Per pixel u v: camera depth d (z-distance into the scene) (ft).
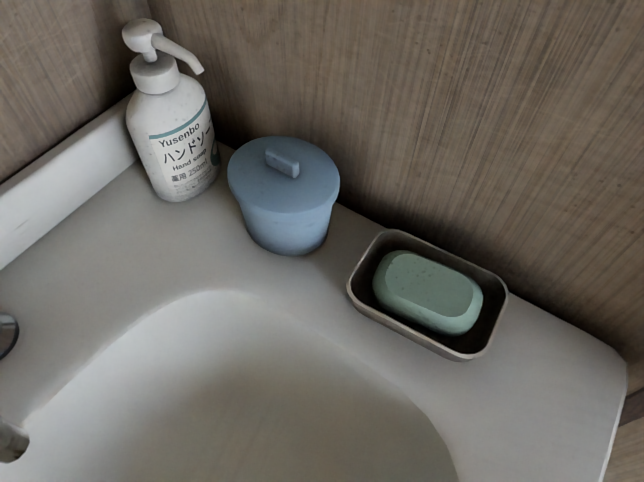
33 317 1.223
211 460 1.489
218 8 1.209
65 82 1.257
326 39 1.080
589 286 1.156
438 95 1.014
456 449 1.060
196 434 1.526
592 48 0.777
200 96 1.270
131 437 1.447
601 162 0.910
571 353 1.192
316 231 1.259
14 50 1.108
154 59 1.140
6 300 1.249
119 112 1.393
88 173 1.390
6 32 1.075
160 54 1.174
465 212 1.221
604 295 1.149
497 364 1.172
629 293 1.100
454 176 1.154
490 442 1.067
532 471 1.034
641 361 1.239
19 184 1.227
